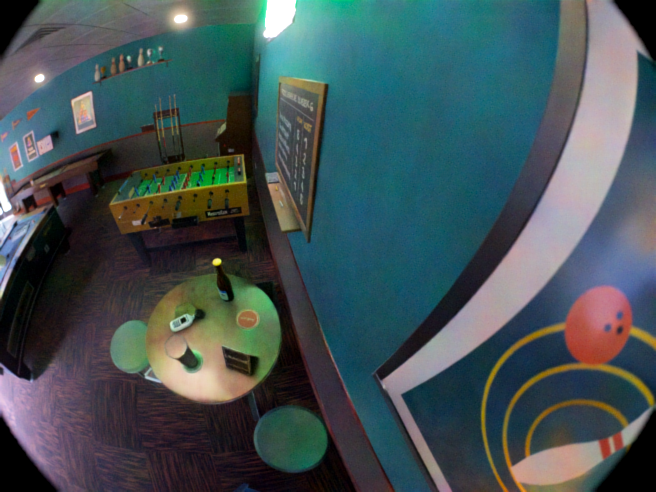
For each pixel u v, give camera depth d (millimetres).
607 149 69
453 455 234
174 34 2327
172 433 971
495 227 198
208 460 898
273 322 858
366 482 684
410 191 343
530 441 114
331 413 1096
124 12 825
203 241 2222
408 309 383
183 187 1883
